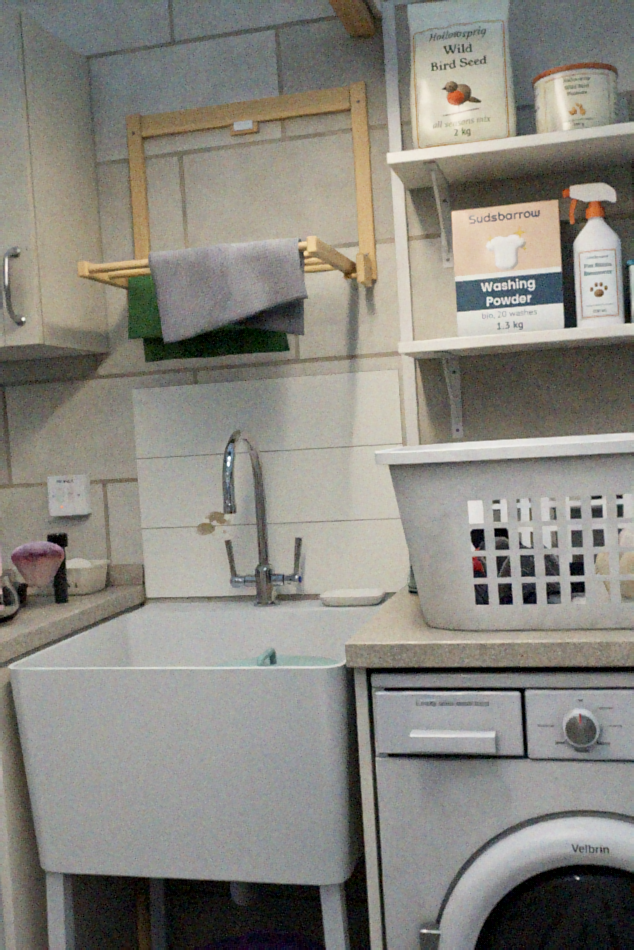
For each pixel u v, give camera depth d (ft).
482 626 5.043
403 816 5.036
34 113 6.531
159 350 6.745
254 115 7.014
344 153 6.925
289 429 7.102
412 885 5.045
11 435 7.635
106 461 7.465
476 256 6.278
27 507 7.637
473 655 4.847
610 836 4.671
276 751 5.187
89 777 5.454
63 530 7.577
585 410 6.644
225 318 5.904
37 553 6.396
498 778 4.914
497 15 6.241
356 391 6.975
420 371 6.884
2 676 5.626
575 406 6.658
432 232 6.814
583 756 4.800
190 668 5.247
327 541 7.082
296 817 5.202
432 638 4.957
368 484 6.991
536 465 4.827
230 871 5.323
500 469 4.869
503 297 6.252
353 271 6.734
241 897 6.176
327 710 5.105
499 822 4.925
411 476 5.014
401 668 5.096
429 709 4.956
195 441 7.271
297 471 7.105
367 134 6.834
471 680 4.912
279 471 7.136
